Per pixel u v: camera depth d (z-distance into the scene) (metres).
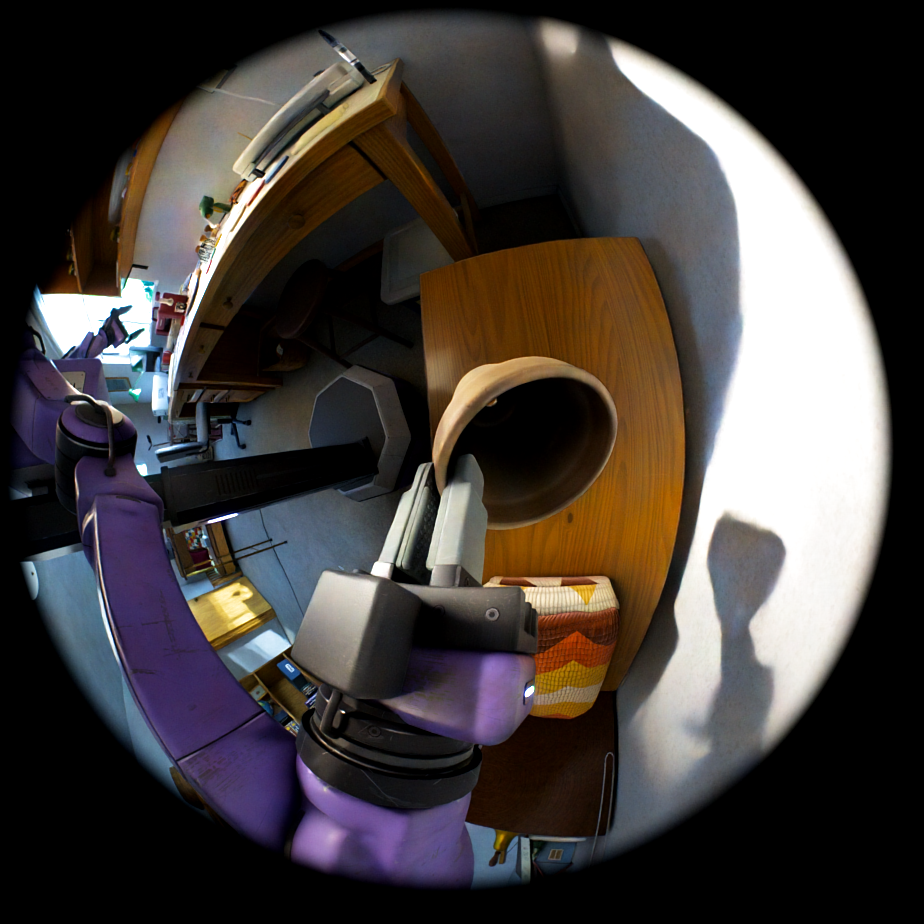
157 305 0.567
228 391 1.146
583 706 0.209
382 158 0.174
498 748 0.261
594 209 0.372
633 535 0.273
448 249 0.434
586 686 0.206
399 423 0.734
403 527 0.112
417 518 0.115
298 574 1.578
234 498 0.335
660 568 0.252
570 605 0.247
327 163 0.155
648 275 0.217
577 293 0.271
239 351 1.122
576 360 0.287
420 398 0.882
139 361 0.712
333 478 0.593
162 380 1.176
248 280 0.356
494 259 0.311
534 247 0.282
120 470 0.065
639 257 0.216
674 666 0.172
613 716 0.257
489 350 0.336
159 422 1.803
